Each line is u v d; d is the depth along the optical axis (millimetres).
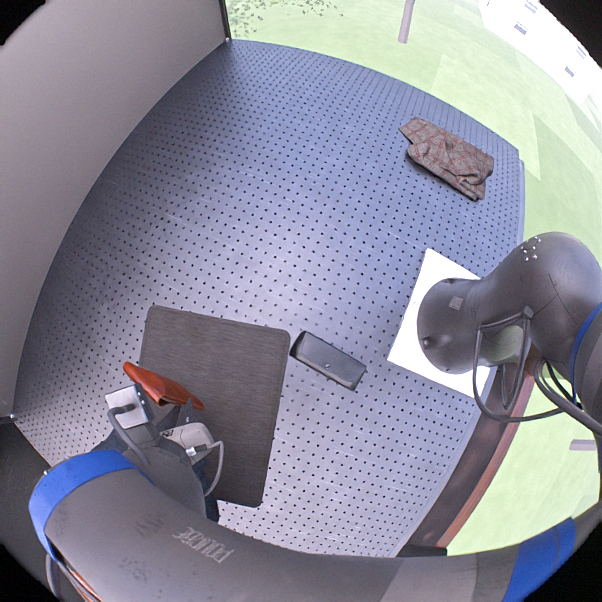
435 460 593
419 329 627
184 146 751
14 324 581
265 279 677
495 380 1442
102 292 672
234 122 765
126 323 657
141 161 745
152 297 669
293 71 815
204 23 693
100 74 495
